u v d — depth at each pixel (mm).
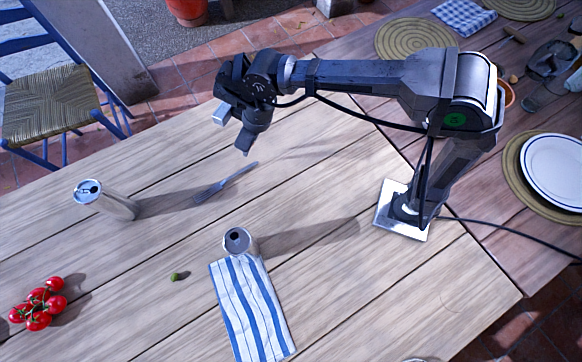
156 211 689
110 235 665
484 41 929
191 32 1995
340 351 572
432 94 294
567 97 837
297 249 654
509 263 644
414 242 662
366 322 594
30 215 683
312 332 586
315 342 584
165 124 791
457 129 322
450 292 618
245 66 422
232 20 2047
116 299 609
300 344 577
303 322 593
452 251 654
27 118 1161
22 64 1866
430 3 1004
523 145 763
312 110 813
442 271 636
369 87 337
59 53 1908
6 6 2095
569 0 1014
